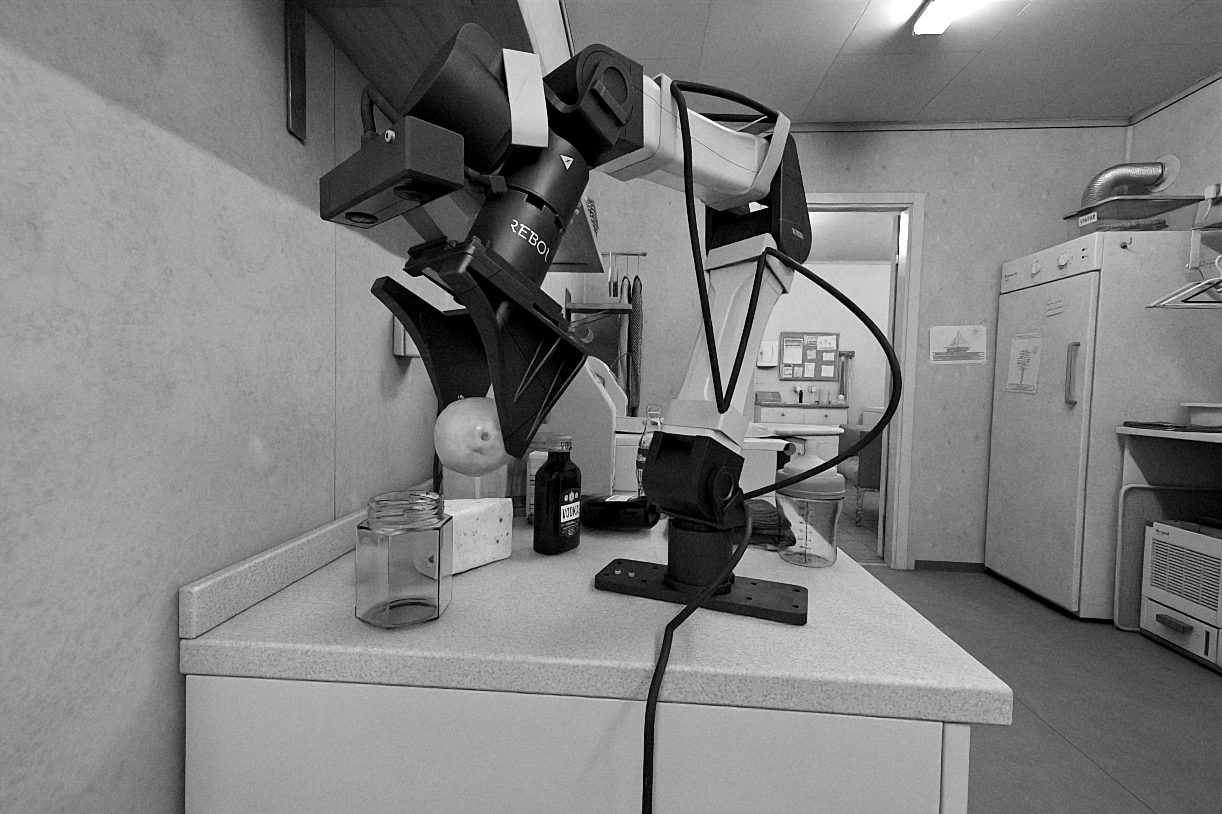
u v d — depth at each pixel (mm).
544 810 396
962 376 2967
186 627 408
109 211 352
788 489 606
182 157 405
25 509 309
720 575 415
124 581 369
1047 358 2560
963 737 375
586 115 347
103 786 360
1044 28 2180
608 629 439
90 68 339
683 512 513
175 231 400
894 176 2948
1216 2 2038
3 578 300
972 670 392
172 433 402
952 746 376
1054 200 2899
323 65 575
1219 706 1779
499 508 597
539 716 393
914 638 439
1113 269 2317
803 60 2404
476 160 327
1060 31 2197
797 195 525
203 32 422
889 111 2823
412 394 815
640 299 2806
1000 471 2864
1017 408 2749
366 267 671
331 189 315
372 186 273
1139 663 2042
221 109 440
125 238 363
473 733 397
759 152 501
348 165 295
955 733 375
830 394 6059
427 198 278
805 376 6057
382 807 404
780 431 1960
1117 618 2315
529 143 330
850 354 6009
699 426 482
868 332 6003
